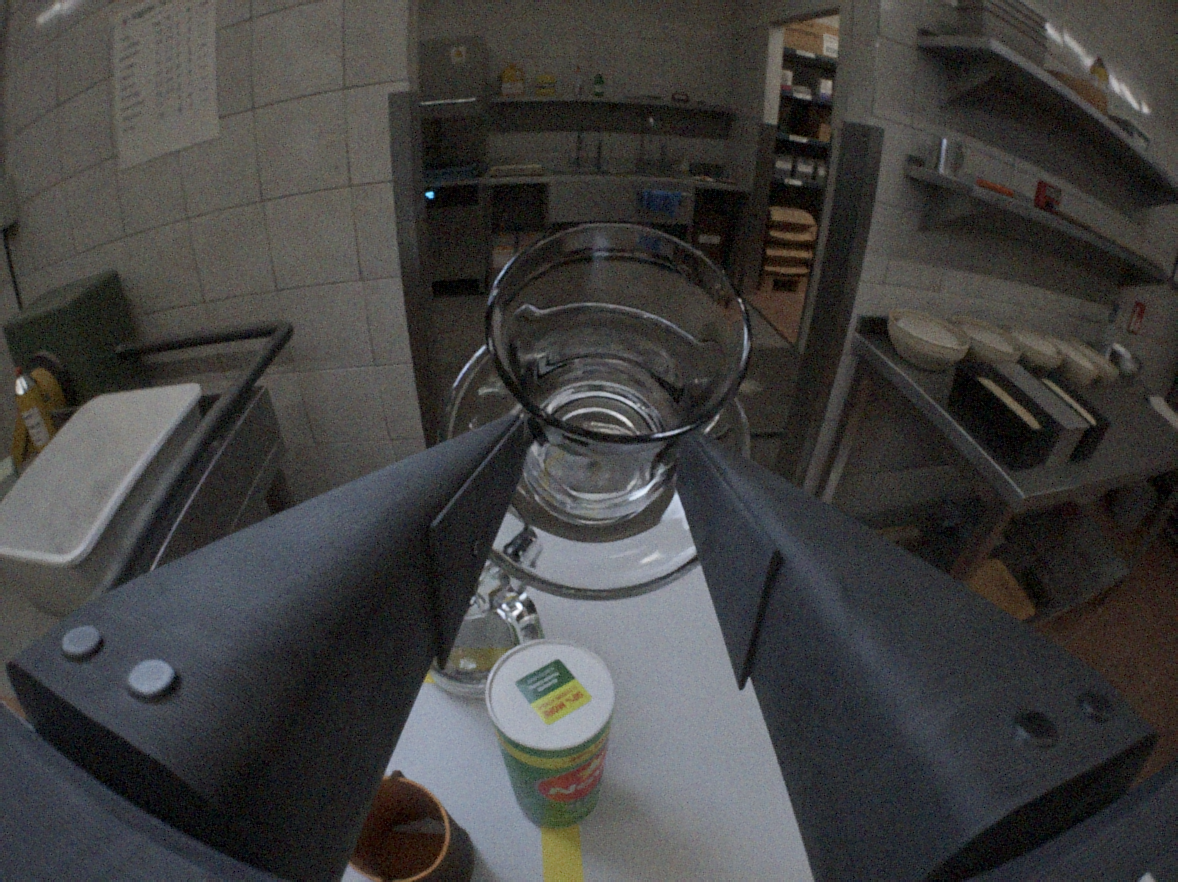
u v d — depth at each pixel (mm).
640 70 3536
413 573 61
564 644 275
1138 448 824
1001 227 1063
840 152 1052
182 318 974
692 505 122
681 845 312
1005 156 940
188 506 534
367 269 999
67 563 370
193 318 981
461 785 350
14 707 294
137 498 514
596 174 3878
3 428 994
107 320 811
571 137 3825
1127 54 652
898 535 1444
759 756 372
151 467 550
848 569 57
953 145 840
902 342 1054
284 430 1187
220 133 766
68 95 571
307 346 1074
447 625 73
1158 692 970
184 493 638
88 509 618
